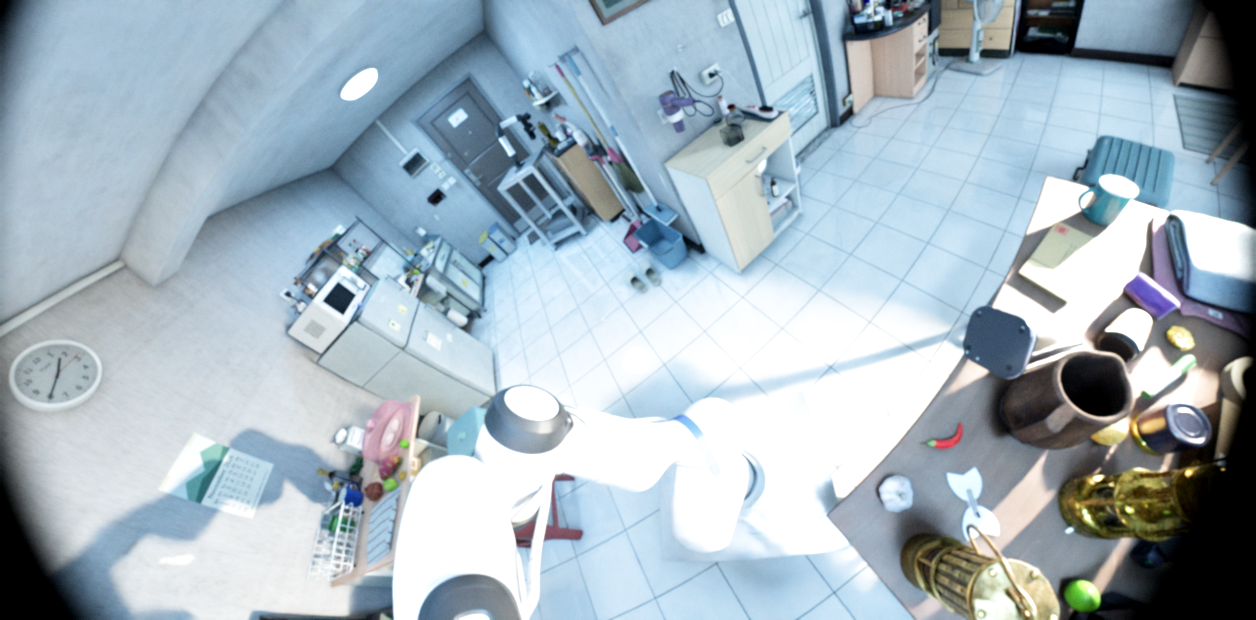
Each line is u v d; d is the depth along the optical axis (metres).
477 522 0.180
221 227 1.137
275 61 0.663
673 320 1.690
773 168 1.605
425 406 1.773
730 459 0.377
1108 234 0.237
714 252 1.779
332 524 0.752
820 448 0.536
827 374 1.028
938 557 0.168
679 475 0.391
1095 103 0.669
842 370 1.000
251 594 0.402
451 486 0.206
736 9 1.260
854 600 0.475
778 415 0.646
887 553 0.254
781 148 1.431
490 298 3.157
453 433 1.344
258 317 1.137
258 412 0.872
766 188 1.592
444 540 0.154
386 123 2.704
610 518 1.061
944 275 0.939
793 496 0.498
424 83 2.699
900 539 0.256
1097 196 0.248
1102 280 0.223
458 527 0.168
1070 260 0.277
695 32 1.253
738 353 1.332
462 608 0.096
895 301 1.027
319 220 2.057
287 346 1.221
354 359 1.416
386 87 2.122
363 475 1.043
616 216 2.827
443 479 0.213
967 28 1.418
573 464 0.348
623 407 1.456
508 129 3.305
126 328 0.492
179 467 0.462
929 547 0.202
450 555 0.143
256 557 0.500
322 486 0.921
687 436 0.395
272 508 0.671
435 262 2.664
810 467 0.521
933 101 1.546
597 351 1.832
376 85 1.912
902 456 0.332
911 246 1.118
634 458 0.359
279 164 1.513
